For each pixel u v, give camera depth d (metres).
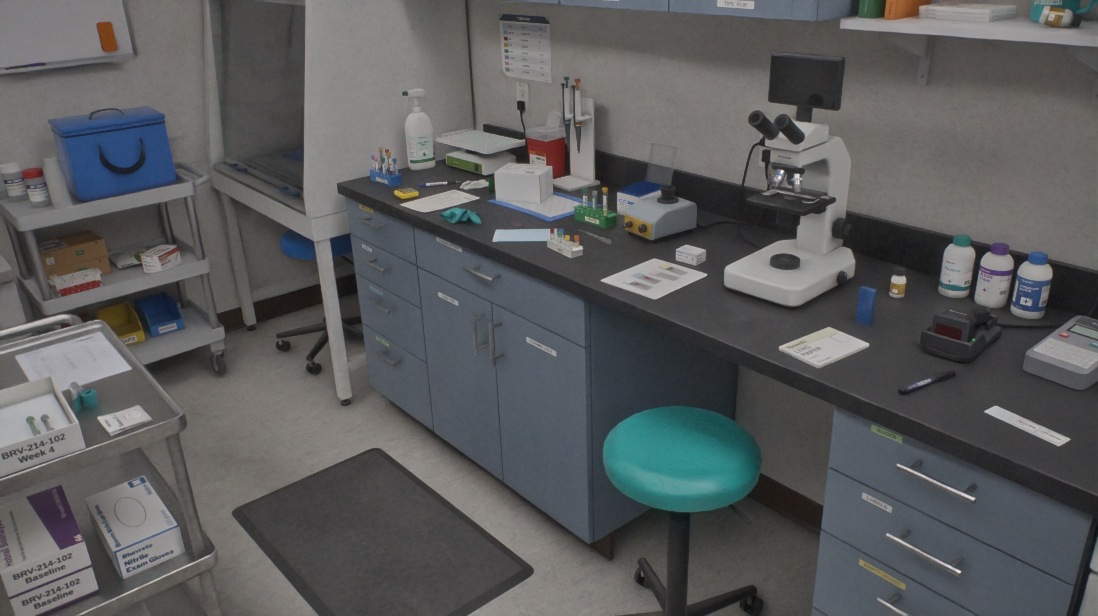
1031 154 1.833
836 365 1.660
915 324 1.811
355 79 3.007
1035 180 1.841
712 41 2.394
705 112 2.484
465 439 2.831
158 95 3.577
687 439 1.931
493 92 3.244
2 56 3.186
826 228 2.012
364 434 3.192
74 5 3.286
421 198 2.778
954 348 1.645
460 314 2.625
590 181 2.848
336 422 3.277
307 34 2.877
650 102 2.639
